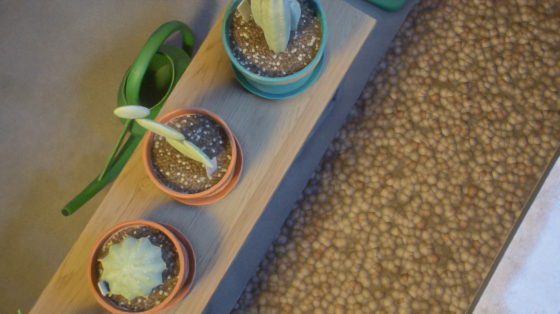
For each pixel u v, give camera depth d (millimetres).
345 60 1160
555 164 771
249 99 1153
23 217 1562
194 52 1610
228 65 1162
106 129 1588
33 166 1578
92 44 1617
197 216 1127
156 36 1315
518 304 750
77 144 1584
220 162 1039
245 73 1026
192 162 1039
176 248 1023
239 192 1131
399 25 1610
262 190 1131
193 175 1036
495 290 752
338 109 1585
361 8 1618
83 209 1562
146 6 1628
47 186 1571
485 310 750
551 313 748
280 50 1036
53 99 1600
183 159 1040
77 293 1113
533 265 755
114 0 1631
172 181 1037
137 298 1013
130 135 1502
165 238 1025
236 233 1121
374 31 1609
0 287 1541
